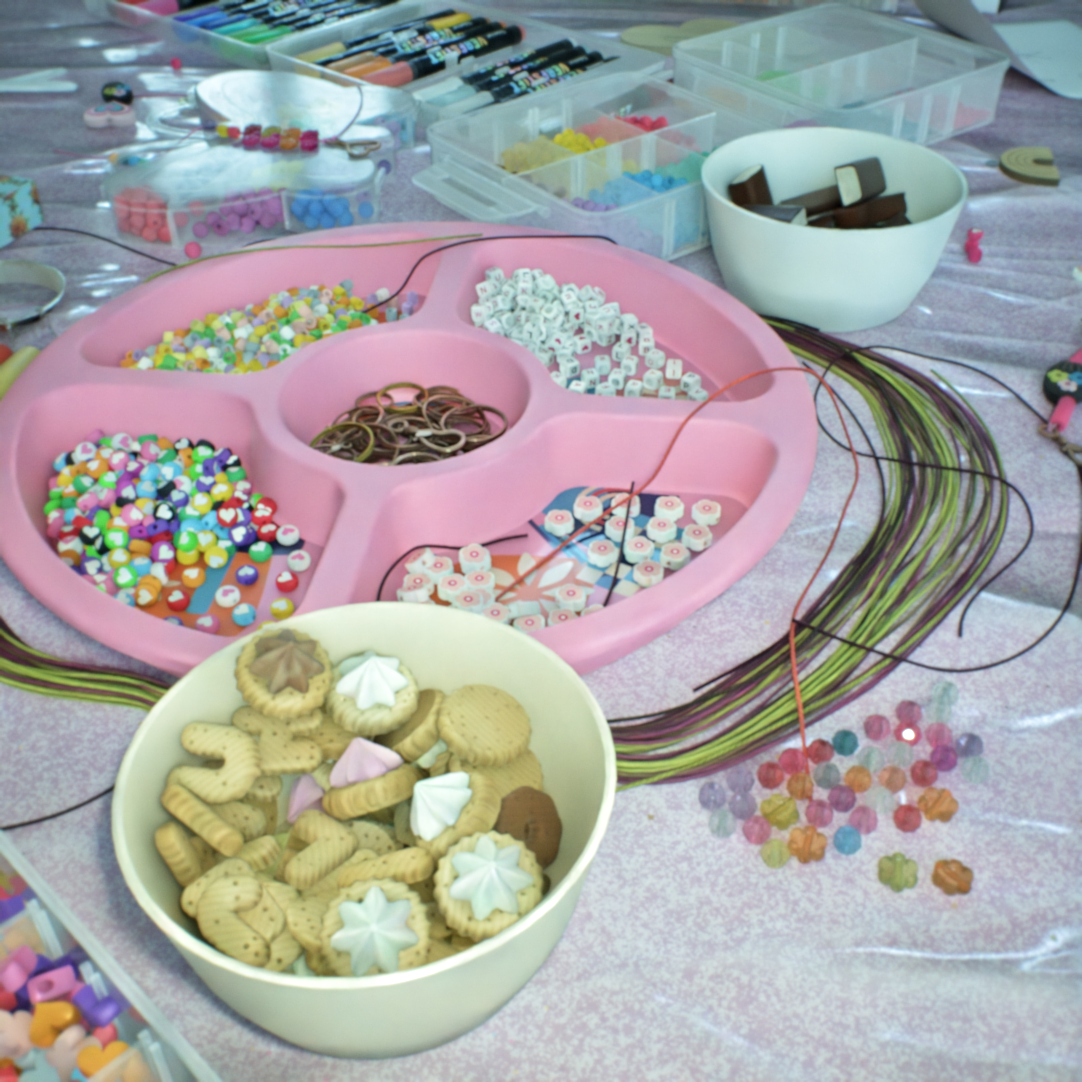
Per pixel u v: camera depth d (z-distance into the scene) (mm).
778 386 458
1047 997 301
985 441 480
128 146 723
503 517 435
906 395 502
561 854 316
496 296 538
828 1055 290
